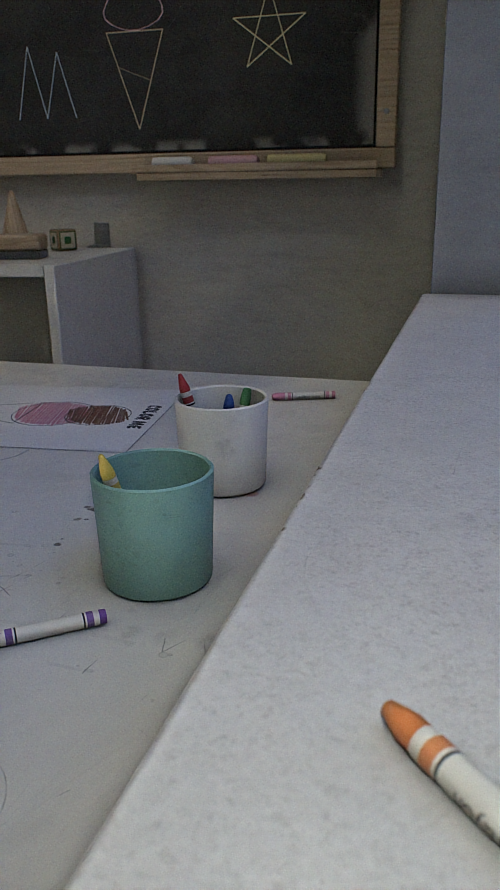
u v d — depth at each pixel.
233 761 0.186
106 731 0.359
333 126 1.198
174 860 0.159
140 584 0.459
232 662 0.223
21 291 1.443
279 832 0.165
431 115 1.179
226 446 0.595
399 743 0.187
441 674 0.216
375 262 1.271
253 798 0.175
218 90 1.230
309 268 1.305
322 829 0.166
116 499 0.443
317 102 1.194
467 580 0.265
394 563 0.277
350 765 0.184
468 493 0.336
